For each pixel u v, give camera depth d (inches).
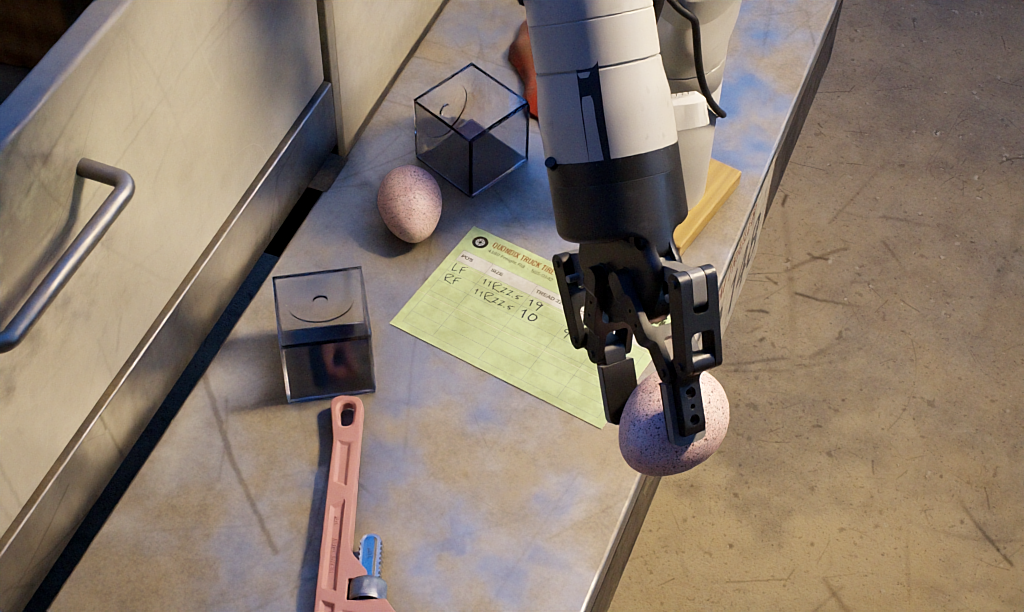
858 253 87.75
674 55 51.92
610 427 53.00
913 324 84.50
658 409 35.83
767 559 75.13
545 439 52.67
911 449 79.28
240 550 49.84
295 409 53.38
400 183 57.07
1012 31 99.99
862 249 87.95
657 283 34.43
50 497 47.86
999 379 82.17
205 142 51.02
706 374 36.84
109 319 48.39
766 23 66.45
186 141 49.73
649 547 75.51
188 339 53.92
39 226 42.95
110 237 46.91
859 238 88.48
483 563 49.60
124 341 49.79
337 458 51.38
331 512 49.95
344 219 59.03
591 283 36.04
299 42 55.72
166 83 47.35
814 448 79.28
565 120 34.07
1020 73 97.45
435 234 58.58
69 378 47.10
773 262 87.27
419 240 57.24
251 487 51.35
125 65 44.75
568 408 53.45
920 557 75.27
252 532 50.26
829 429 80.03
